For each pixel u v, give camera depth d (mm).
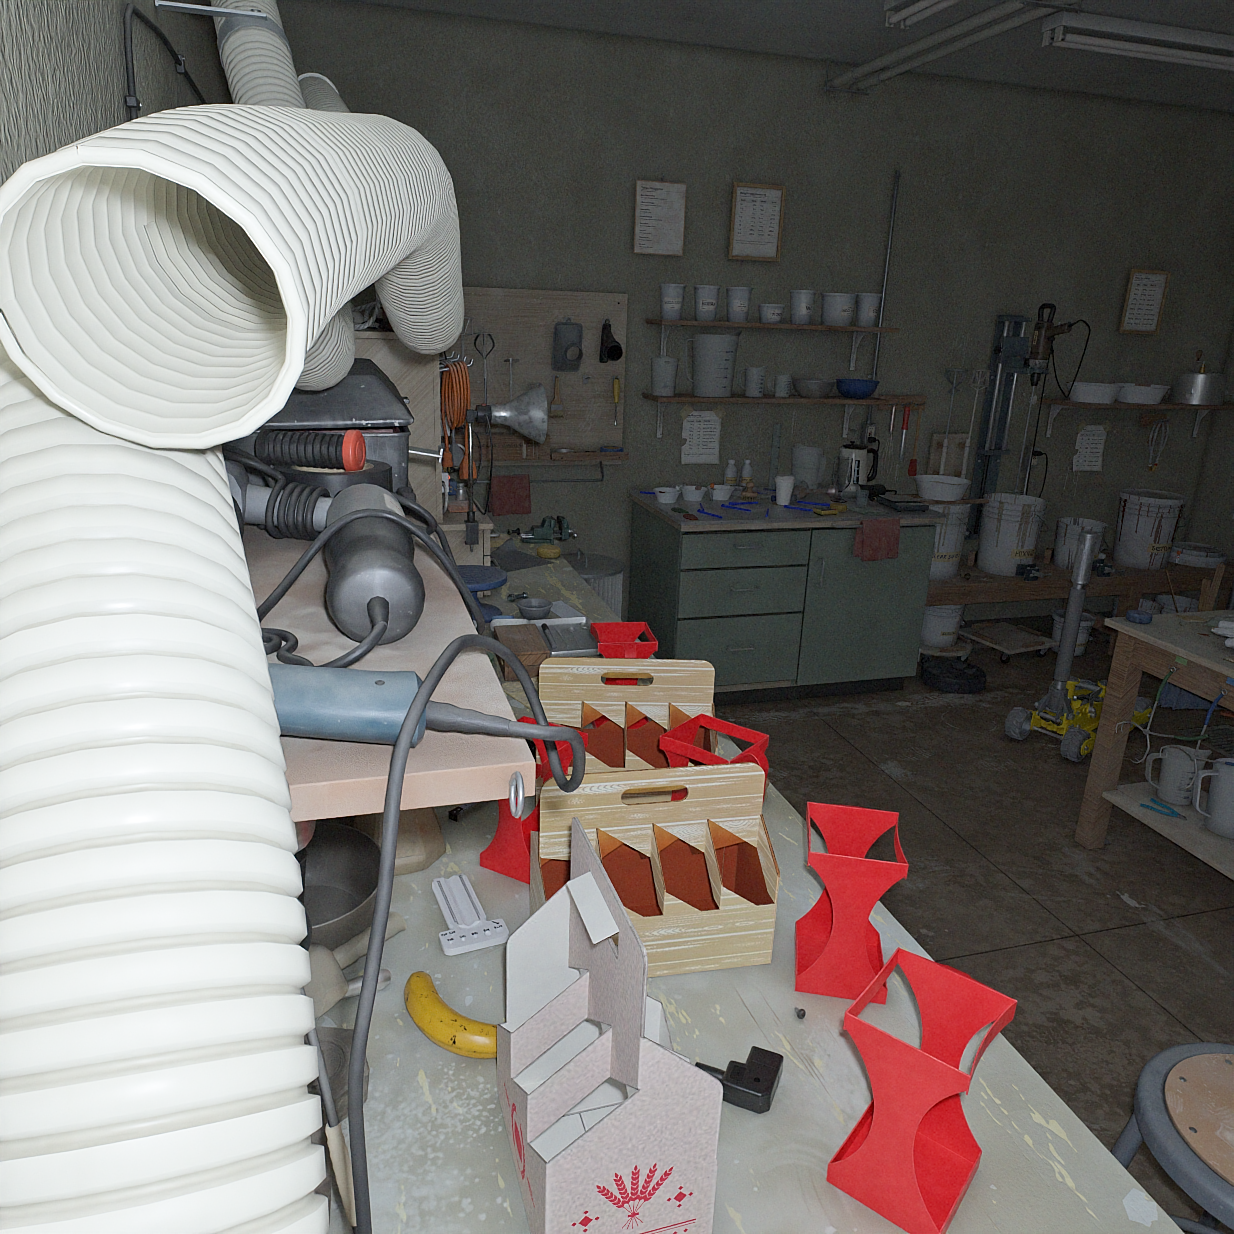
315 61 3459
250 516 823
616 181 3888
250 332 358
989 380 4667
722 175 4004
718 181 4007
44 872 209
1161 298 4797
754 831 1095
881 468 4588
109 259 311
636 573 4333
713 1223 767
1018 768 3624
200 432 277
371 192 375
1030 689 4425
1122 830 3200
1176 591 4872
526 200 3812
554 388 4058
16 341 253
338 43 3463
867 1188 780
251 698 257
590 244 3936
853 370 4454
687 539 3736
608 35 3712
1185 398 4796
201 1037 205
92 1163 188
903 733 3896
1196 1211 1817
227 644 258
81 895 209
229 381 307
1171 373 4984
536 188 3809
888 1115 750
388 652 584
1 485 262
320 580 731
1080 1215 786
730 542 3794
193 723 236
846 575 3999
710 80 3873
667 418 4264
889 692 4325
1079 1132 867
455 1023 923
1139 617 2858
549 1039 802
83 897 209
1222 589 5031
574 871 822
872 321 4235
